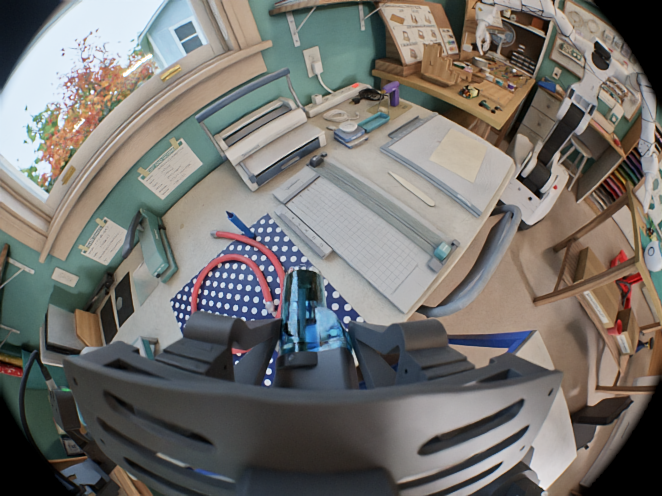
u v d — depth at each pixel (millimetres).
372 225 427
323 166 526
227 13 283
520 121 1411
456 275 1045
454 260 380
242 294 422
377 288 371
